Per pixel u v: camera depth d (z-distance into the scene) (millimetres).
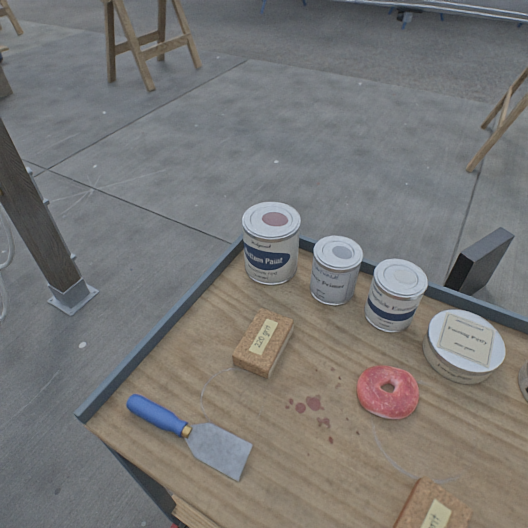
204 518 942
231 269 790
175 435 550
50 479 1218
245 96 3467
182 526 1065
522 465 514
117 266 1919
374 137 2882
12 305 1742
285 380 611
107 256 1972
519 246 2001
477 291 1773
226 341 665
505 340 659
